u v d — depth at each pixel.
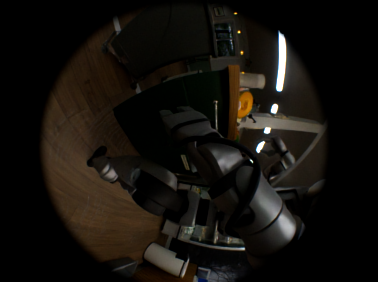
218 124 0.349
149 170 0.177
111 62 0.373
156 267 0.476
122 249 0.371
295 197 0.077
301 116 0.544
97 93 0.367
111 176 0.259
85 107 0.310
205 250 0.966
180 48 0.333
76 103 0.244
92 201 0.328
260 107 1.820
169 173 0.183
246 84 0.208
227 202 0.056
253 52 1.192
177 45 0.314
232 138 0.354
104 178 0.239
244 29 0.848
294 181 0.649
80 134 0.304
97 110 0.400
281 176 0.927
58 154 0.167
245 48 1.342
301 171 0.546
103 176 0.235
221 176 0.069
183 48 0.332
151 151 0.664
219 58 1.922
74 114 0.248
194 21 0.168
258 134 2.120
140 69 0.483
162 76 1.138
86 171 0.336
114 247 0.314
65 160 0.207
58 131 0.164
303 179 0.478
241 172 0.063
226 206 0.060
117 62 0.423
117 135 0.597
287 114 0.853
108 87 0.437
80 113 0.285
